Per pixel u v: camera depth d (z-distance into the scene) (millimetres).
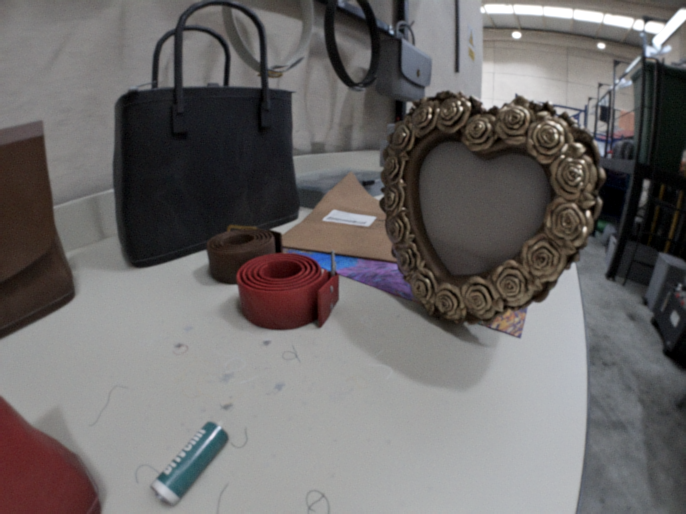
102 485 80
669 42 6602
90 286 252
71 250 343
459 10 1367
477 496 98
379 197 652
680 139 1405
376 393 164
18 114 222
